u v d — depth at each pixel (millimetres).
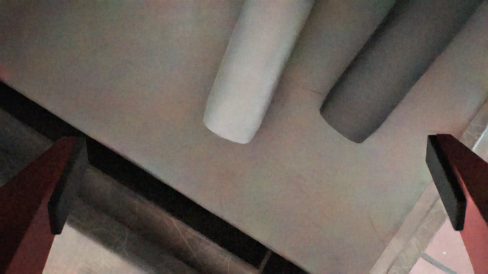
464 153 178
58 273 345
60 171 171
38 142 353
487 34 298
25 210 153
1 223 148
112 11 322
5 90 368
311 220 337
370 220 332
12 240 142
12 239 142
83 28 327
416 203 339
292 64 316
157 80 329
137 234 352
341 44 310
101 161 361
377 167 324
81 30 328
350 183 328
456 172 169
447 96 309
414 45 284
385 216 330
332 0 305
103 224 344
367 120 302
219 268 357
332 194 332
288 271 368
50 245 162
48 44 333
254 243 373
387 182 325
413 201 326
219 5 314
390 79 292
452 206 165
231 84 305
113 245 337
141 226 357
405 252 385
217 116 313
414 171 322
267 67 299
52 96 340
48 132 357
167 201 363
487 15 295
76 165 177
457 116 311
